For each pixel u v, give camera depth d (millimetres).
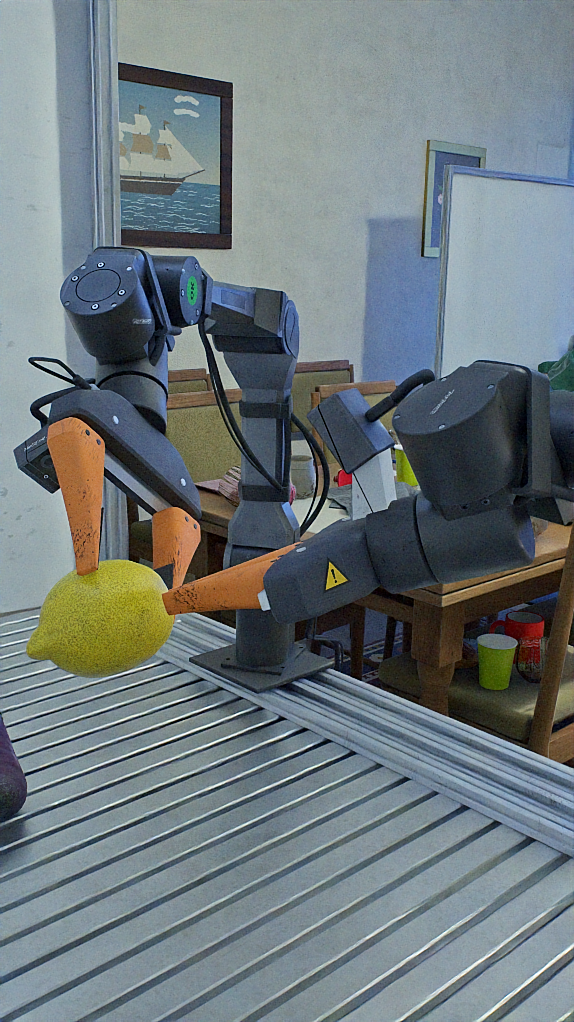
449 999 697
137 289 719
